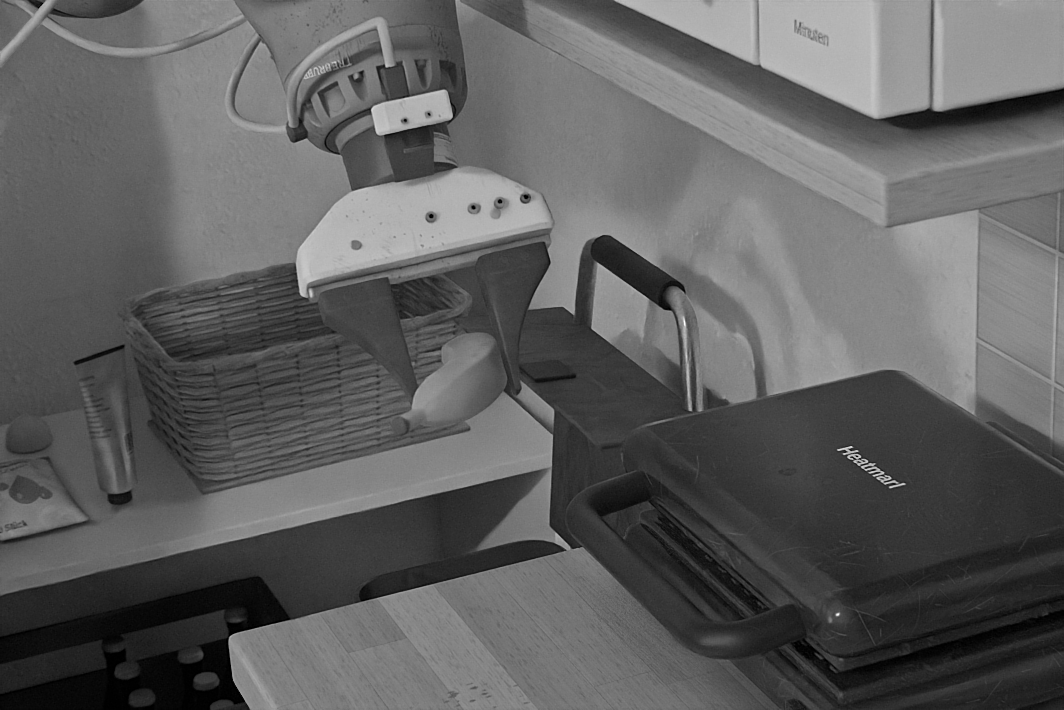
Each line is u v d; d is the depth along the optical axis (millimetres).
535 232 1243
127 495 2451
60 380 2703
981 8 1006
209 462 2462
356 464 2513
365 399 2499
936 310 1748
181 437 2467
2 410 2686
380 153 1226
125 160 2644
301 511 2412
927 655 1343
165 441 2578
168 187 2676
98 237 2662
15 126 2579
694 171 2106
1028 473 1416
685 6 1161
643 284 1957
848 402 1534
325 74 1223
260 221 2736
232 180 2704
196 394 2407
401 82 1184
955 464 1434
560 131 2397
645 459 1489
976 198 1003
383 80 1183
